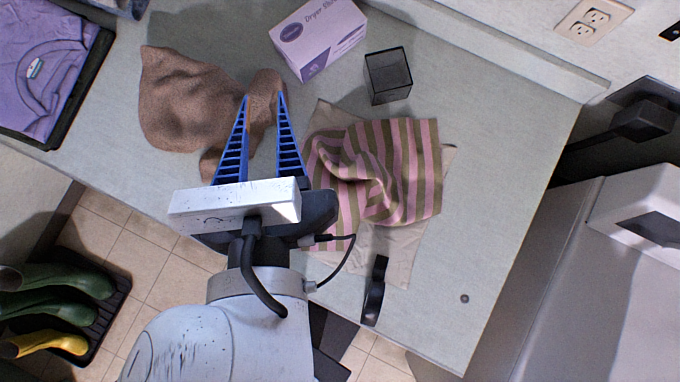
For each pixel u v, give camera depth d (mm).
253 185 293
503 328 932
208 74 809
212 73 810
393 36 869
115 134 843
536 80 846
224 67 860
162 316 254
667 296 805
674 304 803
